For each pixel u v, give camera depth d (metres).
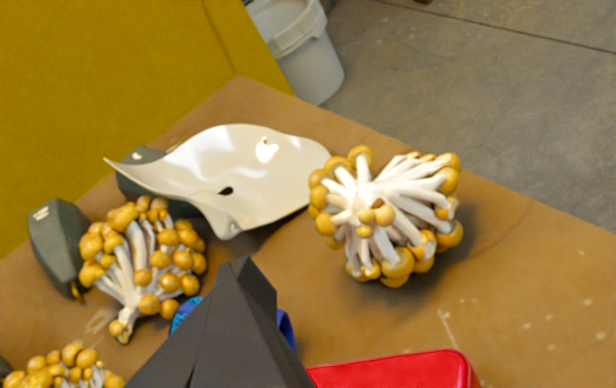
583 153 1.787
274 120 0.828
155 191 0.674
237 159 0.755
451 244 0.561
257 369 0.097
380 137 0.726
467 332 0.526
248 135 0.766
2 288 0.821
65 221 0.776
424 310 0.555
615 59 1.975
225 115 0.882
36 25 1.404
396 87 2.309
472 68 2.213
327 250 0.645
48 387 0.574
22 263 0.840
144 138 1.573
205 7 1.482
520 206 0.587
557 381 0.472
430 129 2.095
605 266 0.516
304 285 0.627
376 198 0.531
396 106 2.240
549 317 0.506
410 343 0.540
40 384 0.538
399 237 0.553
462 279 0.561
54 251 0.747
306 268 0.640
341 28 2.720
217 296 0.119
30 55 1.425
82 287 0.745
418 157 0.601
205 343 0.108
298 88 2.369
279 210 0.699
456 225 0.563
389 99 2.280
